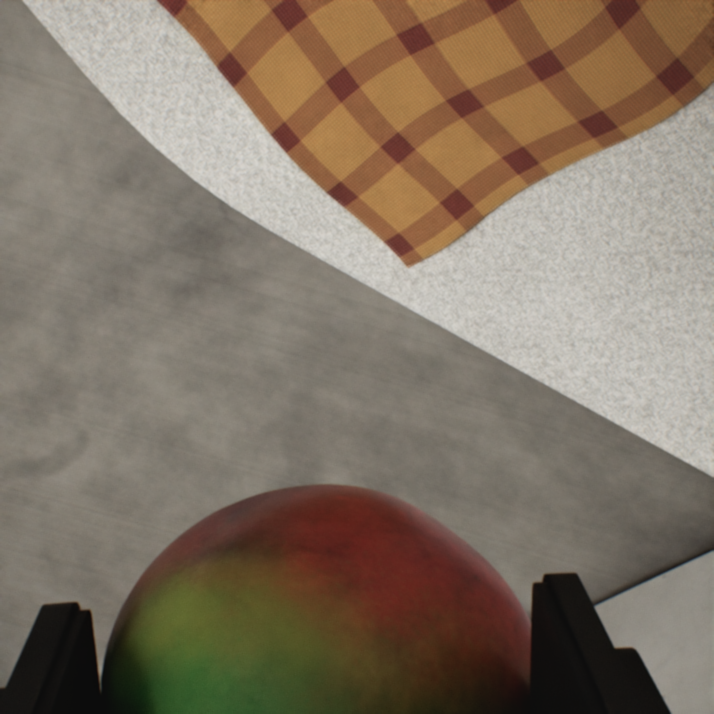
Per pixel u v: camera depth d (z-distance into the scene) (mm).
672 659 1446
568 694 147
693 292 519
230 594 157
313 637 152
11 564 1807
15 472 1717
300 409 1598
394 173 509
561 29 469
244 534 170
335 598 158
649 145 489
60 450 1687
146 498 1711
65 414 1654
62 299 1561
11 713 138
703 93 477
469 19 473
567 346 540
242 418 1618
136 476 1693
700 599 1503
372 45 483
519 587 1700
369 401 1576
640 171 495
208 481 1680
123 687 154
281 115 502
